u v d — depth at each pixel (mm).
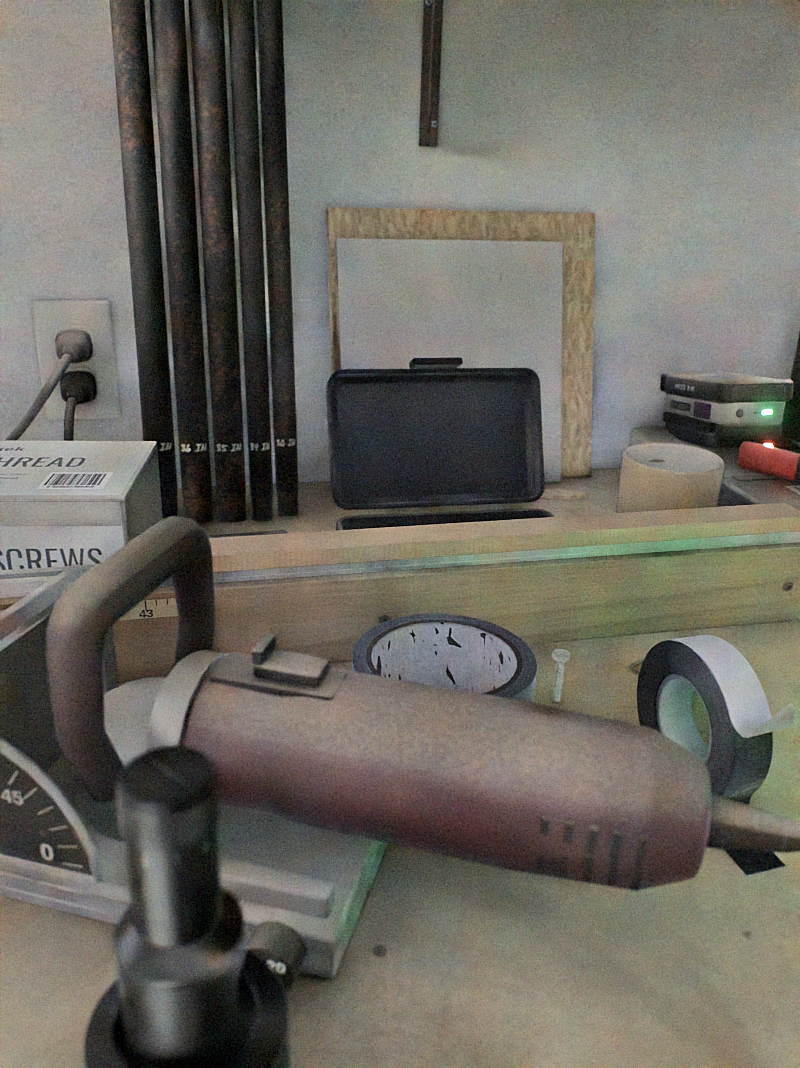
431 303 860
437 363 754
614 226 917
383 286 847
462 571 572
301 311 878
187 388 751
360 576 560
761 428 833
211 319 742
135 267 725
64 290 821
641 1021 340
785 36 883
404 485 776
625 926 382
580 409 926
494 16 815
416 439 778
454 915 385
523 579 585
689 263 952
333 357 859
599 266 930
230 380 755
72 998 341
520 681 467
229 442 767
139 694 401
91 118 773
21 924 373
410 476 777
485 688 530
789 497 742
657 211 922
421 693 365
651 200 916
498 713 353
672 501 673
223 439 766
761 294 986
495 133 855
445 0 801
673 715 477
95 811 385
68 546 573
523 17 821
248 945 340
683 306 970
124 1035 277
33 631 408
